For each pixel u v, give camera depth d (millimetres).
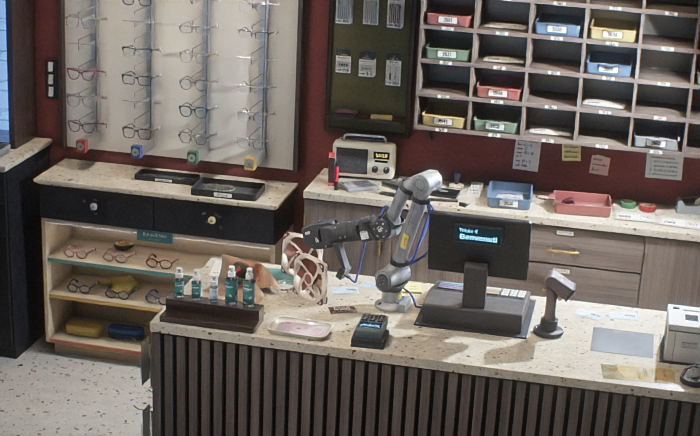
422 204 4086
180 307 4118
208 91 5702
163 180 5688
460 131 5284
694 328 3907
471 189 5465
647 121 5342
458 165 5590
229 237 5571
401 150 5625
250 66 5637
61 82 5818
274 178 5790
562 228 5222
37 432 5287
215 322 4051
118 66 5770
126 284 5966
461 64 5199
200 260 5878
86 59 5793
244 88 5674
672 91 5282
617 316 4277
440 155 5594
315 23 5536
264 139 5715
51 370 5833
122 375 5823
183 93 5742
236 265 4337
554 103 5197
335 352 3970
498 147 5528
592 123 5395
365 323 4007
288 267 4501
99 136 5873
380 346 3960
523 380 3865
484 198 5410
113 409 5512
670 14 4959
